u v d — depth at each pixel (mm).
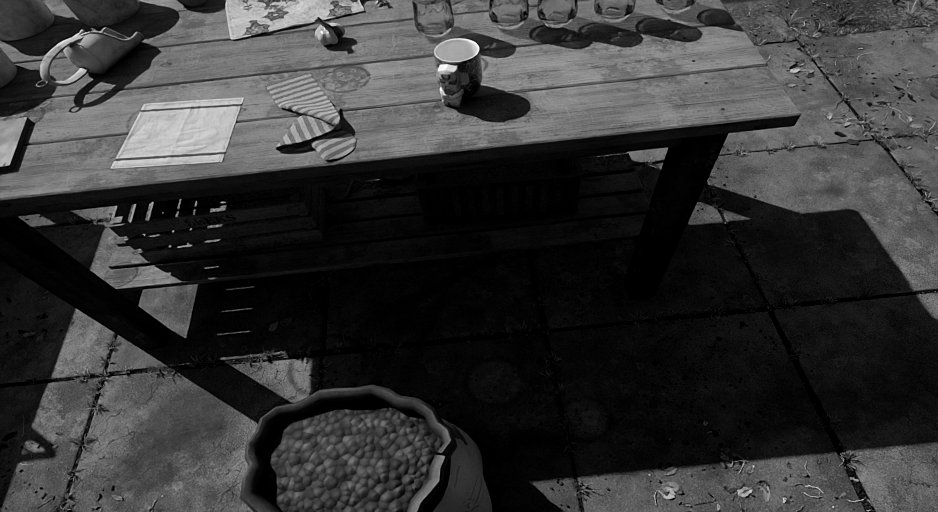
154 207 1585
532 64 1080
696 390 1443
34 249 1201
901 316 1521
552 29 1146
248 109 1063
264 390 1532
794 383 1435
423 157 961
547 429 1411
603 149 1075
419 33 1173
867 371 1438
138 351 1637
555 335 1566
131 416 1516
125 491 1397
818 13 2385
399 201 1600
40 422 1525
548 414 1434
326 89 1082
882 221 1715
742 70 1023
